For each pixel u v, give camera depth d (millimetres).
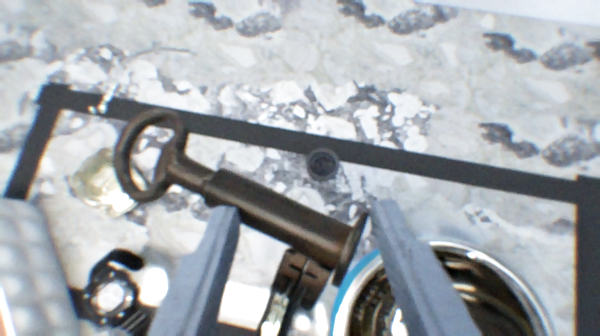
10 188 460
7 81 500
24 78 500
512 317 333
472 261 330
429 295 100
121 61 504
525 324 320
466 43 501
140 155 468
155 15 523
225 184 161
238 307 418
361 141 467
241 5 524
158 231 443
